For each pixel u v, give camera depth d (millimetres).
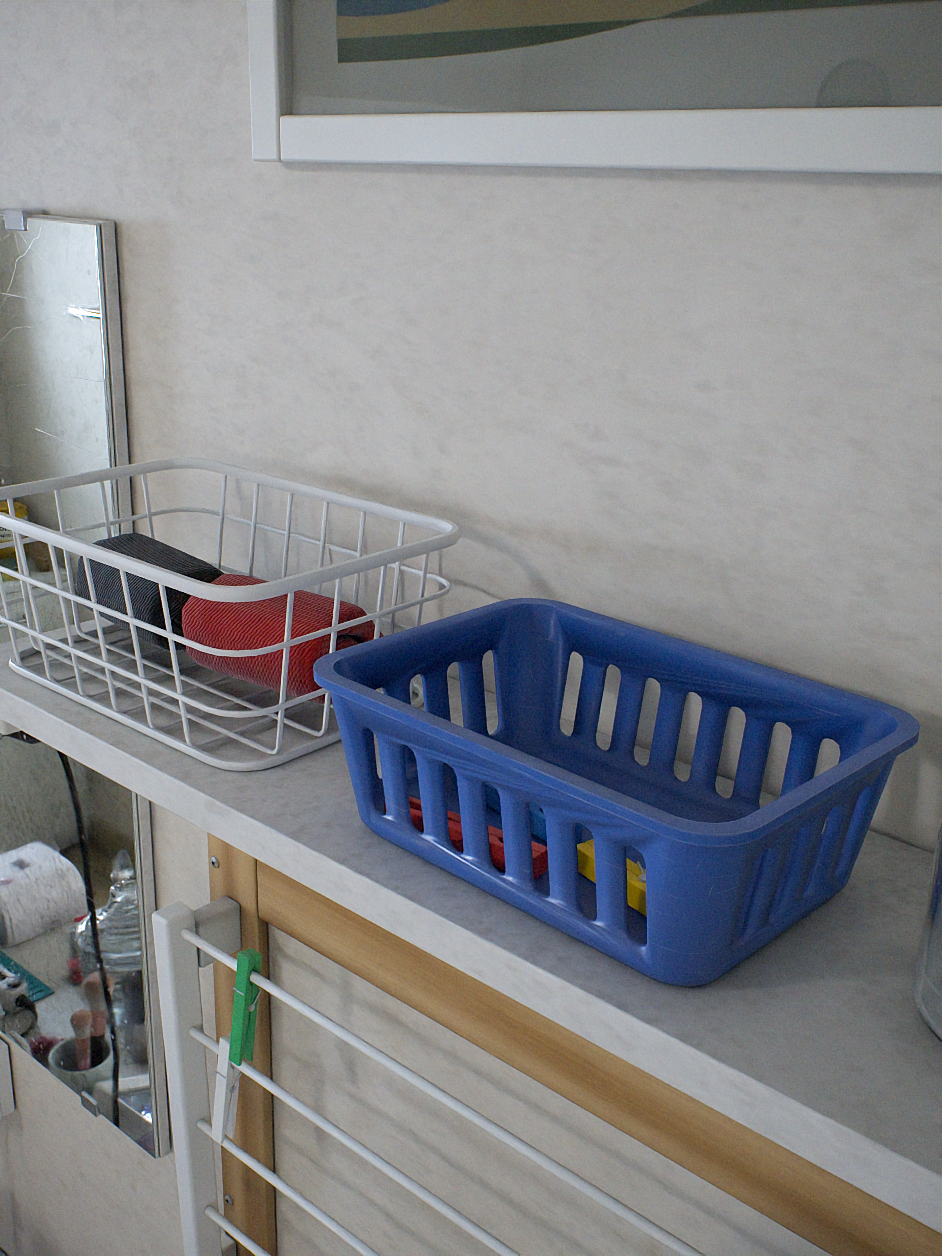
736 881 419
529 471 634
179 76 737
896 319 497
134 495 864
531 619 600
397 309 667
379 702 486
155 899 969
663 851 415
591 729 587
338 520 735
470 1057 768
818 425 528
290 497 724
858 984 448
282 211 707
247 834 551
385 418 691
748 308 537
